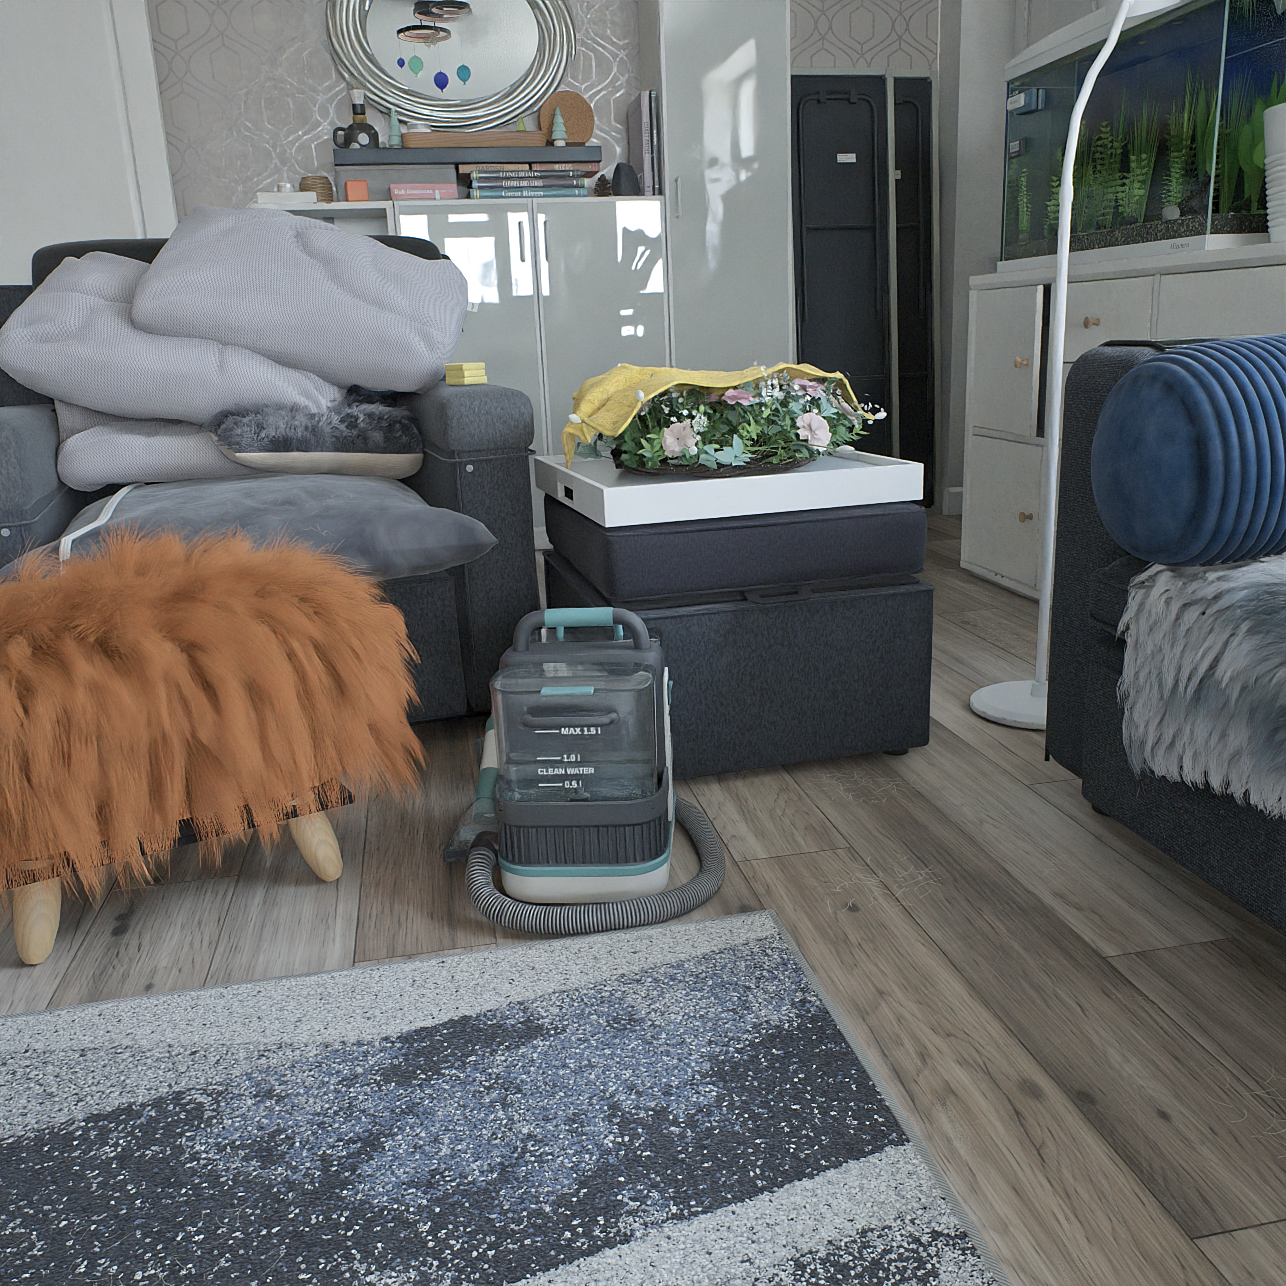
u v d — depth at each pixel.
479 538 1.784
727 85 3.425
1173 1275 0.835
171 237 2.029
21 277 3.268
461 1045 1.120
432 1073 1.079
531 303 3.473
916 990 1.203
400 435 2.015
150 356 1.871
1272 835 1.121
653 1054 1.094
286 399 1.920
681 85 3.400
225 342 1.916
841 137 3.769
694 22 3.363
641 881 1.384
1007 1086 1.047
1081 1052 1.091
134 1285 0.848
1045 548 1.951
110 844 1.265
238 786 1.362
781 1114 1.003
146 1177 0.958
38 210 3.235
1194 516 1.146
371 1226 0.896
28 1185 0.955
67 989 1.270
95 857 1.287
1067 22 3.442
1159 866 1.448
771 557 1.690
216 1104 1.047
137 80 3.201
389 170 3.381
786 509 1.695
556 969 1.246
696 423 1.679
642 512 1.631
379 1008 1.187
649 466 1.753
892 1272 0.832
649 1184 0.928
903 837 1.558
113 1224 0.908
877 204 3.812
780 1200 0.905
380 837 1.625
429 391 2.004
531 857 1.379
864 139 3.785
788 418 1.718
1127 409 1.210
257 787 1.358
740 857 1.519
